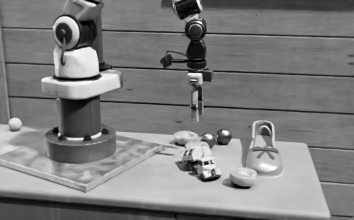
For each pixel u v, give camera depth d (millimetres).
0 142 1206
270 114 1481
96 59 1050
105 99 1554
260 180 992
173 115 1534
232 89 1476
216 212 882
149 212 912
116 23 1474
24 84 1586
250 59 1439
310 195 924
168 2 1429
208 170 983
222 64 1457
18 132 1287
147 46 1479
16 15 1519
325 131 1468
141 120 1557
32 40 1535
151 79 1509
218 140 1201
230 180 990
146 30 1465
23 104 1610
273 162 1019
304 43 1399
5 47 1557
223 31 1428
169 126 1547
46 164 1023
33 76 1572
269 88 1456
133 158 1063
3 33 1544
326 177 1511
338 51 1390
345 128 1455
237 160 1102
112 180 984
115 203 912
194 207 888
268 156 1036
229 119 1507
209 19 1424
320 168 1506
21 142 1208
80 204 927
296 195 924
